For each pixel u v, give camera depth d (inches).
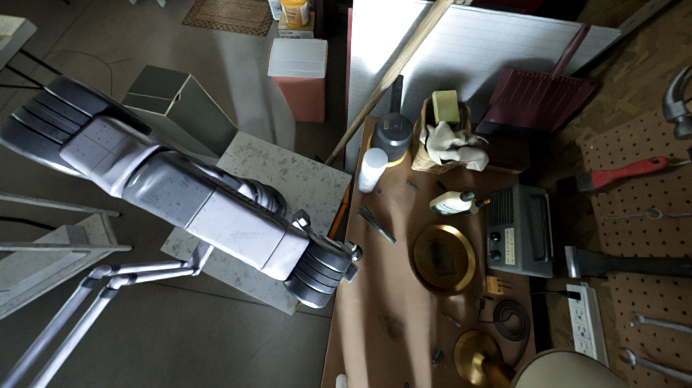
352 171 65.74
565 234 25.79
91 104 7.63
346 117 42.51
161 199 7.35
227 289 55.17
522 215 23.73
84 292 15.23
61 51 80.32
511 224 24.40
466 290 25.77
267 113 72.90
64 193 62.45
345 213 62.27
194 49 81.76
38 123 7.02
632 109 21.15
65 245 43.26
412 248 27.51
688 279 15.33
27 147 6.87
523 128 29.14
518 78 26.16
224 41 83.39
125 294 54.24
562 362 14.07
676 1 19.00
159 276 19.20
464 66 27.78
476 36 24.16
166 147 8.01
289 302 30.59
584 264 20.52
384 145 27.11
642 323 16.13
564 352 14.83
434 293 25.60
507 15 21.87
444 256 27.61
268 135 70.12
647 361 15.48
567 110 26.97
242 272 31.74
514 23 22.31
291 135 70.31
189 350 50.69
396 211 29.53
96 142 7.33
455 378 23.52
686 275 14.36
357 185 30.51
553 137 29.61
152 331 51.77
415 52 24.93
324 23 79.21
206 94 53.84
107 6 88.86
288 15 64.99
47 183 63.33
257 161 37.62
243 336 51.88
